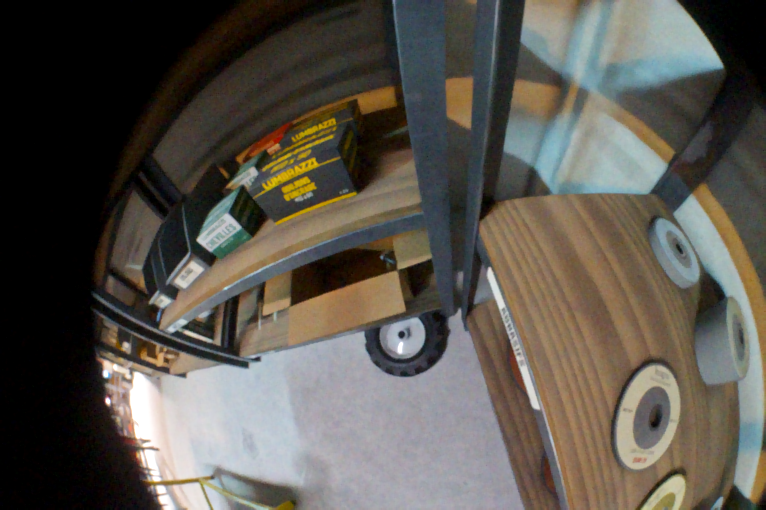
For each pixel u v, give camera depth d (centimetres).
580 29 17.9
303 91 25.6
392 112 37.8
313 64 20.4
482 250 24.6
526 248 21.5
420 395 60.3
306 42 13.9
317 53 18.2
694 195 20.3
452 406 59.2
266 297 40.4
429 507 44.6
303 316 38.8
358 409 57.4
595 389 15.9
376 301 40.4
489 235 22.1
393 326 65.1
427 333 62.0
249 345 51.5
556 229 22.7
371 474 48.6
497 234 22.2
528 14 17.8
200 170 21.8
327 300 40.5
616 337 17.7
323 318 38.7
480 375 63.0
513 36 6.9
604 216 24.3
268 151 27.2
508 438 45.3
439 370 63.5
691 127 13.5
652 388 14.8
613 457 12.9
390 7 13.4
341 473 47.4
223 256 21.3
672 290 20.0
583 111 38.1
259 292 54.7
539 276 20.3
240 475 35.5
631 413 14.1
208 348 34.7
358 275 62.3
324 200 23.7
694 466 9.4
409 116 13.5
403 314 58.0
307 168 18.3
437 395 60.4
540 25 20.7
